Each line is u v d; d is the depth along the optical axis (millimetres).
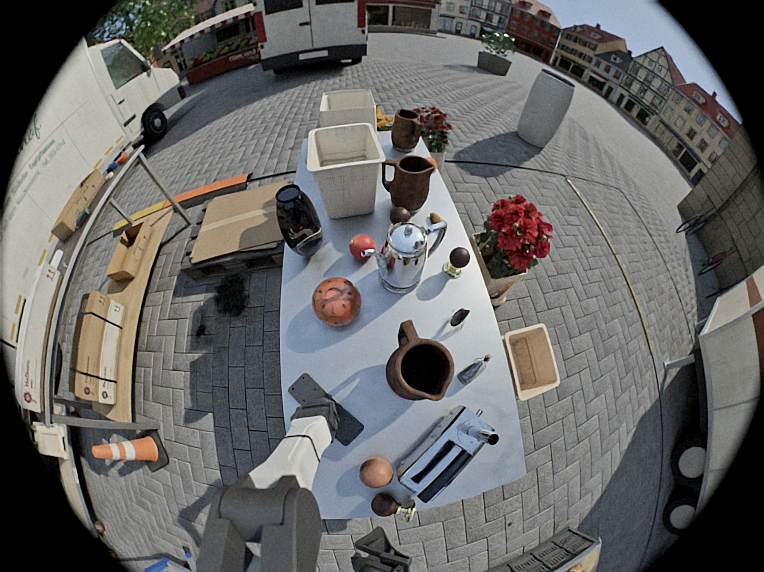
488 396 510
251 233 1138
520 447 441
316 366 532
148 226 1029
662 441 639
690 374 859
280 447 233
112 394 552
